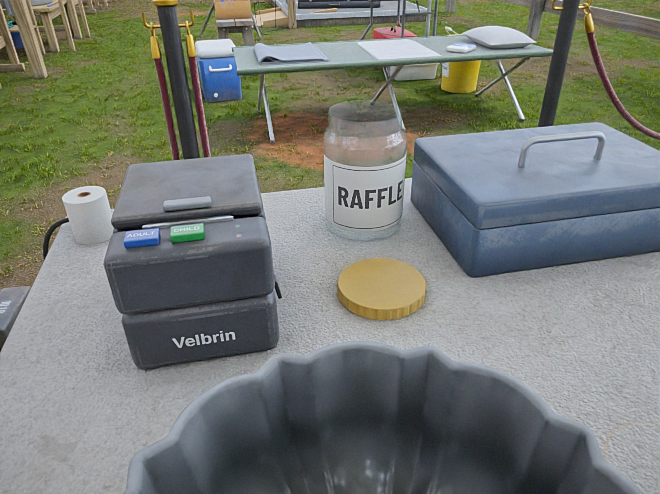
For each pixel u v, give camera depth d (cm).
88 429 40.2
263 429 33.2
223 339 45.0
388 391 34.7
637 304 52.6
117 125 330.3
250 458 33.7
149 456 27.3
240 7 411.8
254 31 618.7
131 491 25.4
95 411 41.7
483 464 33.8
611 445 38.5
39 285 56.7
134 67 471.7
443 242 62.5
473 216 53.6
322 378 34.0
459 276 57.2
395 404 34.7
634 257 60.0
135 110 359.4
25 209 233.4
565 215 54.9
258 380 31.8
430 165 63.6
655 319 50.6
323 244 63.3
